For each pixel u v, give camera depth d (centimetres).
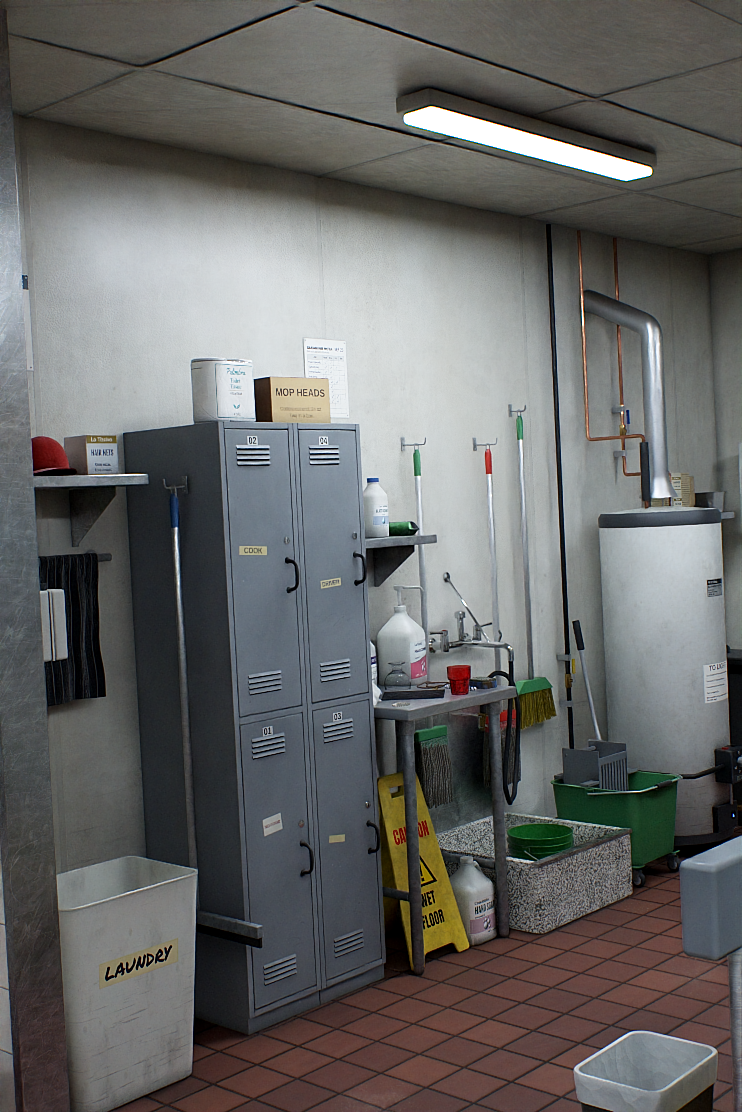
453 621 548.5
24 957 319.4
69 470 388.3
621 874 524.0
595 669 622.2
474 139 425.8
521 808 579.9
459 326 553.9
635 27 354.5
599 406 627.6
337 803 433.8
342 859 435.1
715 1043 383.4
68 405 415.6
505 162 489.8
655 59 381.4
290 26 340.7
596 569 623.9
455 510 550.4
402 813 470.6
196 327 452.9
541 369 594.8
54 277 412.5
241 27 340.4
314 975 425.2
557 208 571.7
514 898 492.9
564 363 607.6
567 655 596.4
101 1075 356.1
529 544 586.6
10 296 319.1
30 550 322.1
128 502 430.1
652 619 578.4
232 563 402.9
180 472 412.3
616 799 538.8
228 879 408.3
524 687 571.1
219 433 399.9
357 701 442.0
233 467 403.7
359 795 441.2
